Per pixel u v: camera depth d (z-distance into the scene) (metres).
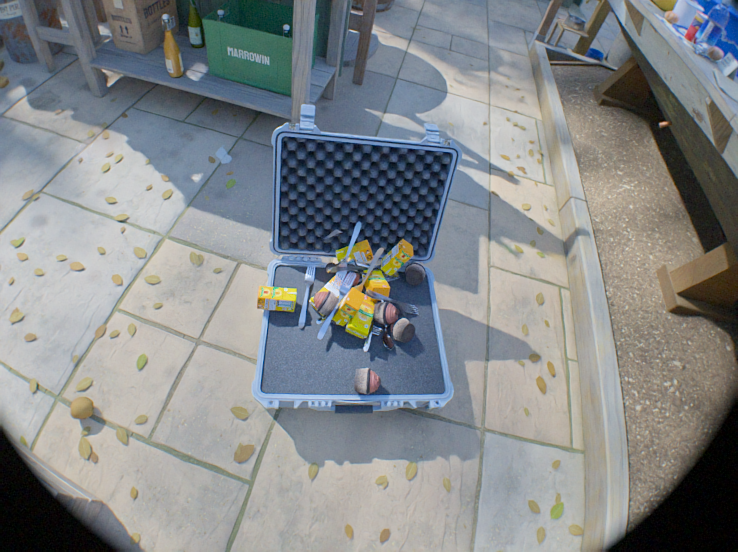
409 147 0.998
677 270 1.325
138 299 1.132
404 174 1.044
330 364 0.955
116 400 0.933
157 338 1.065
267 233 1.378
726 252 1.160
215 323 1.128
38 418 0.850
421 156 1.037
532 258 1.495
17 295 1.056
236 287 1.218
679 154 2.029
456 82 2.353
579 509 0.907
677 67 1.318
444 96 2.216
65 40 1.649
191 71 1.645
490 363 1.179
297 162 1.004
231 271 1.253
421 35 2.749
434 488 0.920
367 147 0.984
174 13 1.789
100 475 0.804
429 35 2.773
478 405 1.085
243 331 1.127
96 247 1.223
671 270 1.366
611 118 2.193
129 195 1.391
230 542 0.775
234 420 0.961
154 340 1.060
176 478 0.843
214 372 1.034
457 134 1.978
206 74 1.657
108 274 1.168
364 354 0.986
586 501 0.925
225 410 0.973
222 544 0.765
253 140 1.703
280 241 1.114
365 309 1.012
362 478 0.916
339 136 0.970
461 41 2.798
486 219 1.601
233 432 0.940
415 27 2.843
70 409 0.848
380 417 1.026
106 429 0.881
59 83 1.774
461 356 1.182
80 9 1.439
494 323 1.277
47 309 1.051
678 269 1.322
